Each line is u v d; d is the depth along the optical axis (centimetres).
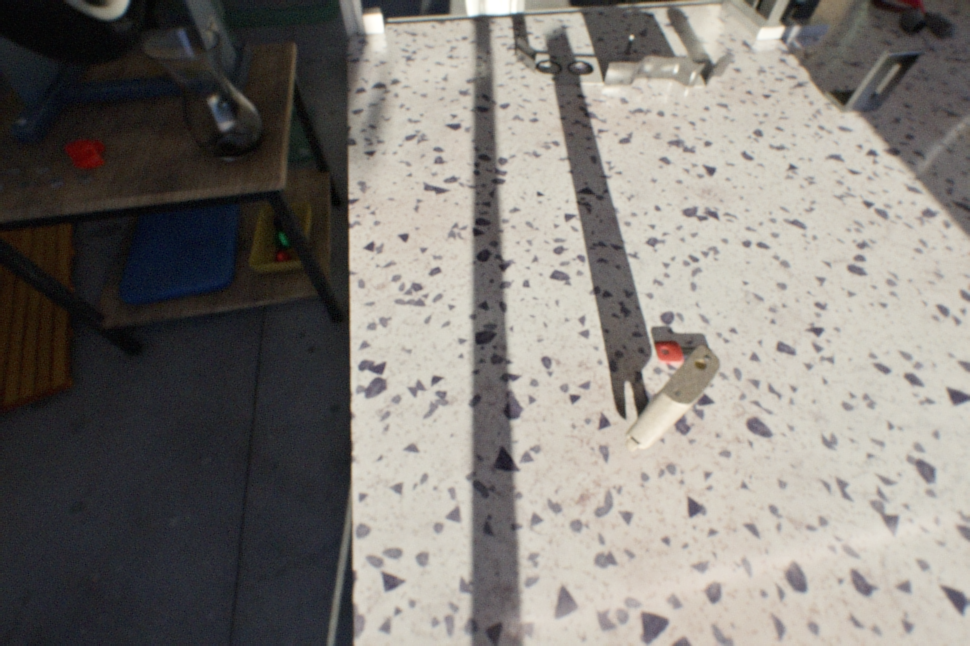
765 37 73.2
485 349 38.2
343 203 155.6
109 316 109.1
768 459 33.3
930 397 36.6
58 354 115.0
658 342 38.8
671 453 33.4
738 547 29.9
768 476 32.6
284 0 250.7
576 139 56.2
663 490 31.9
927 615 27.9
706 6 80.7
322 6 145.5
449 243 45.3
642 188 51.0
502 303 41.1
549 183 51.1
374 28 70.9
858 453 33.8
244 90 100.2
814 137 57.7
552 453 33.2
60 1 68.7
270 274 117.9
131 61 107.0
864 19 79.0
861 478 32.7
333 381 116.4
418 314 40.2
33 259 133.0
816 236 47.1
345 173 165.0
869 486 32.4
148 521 96.3
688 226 47.6
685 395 26.2
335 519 97.4
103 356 119.0
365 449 33.1
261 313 128.2
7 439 105.7
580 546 29.7
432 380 36.4
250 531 95.6
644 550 29.6
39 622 85.7
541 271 43.5
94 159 83.3
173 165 85.0
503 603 27.7
